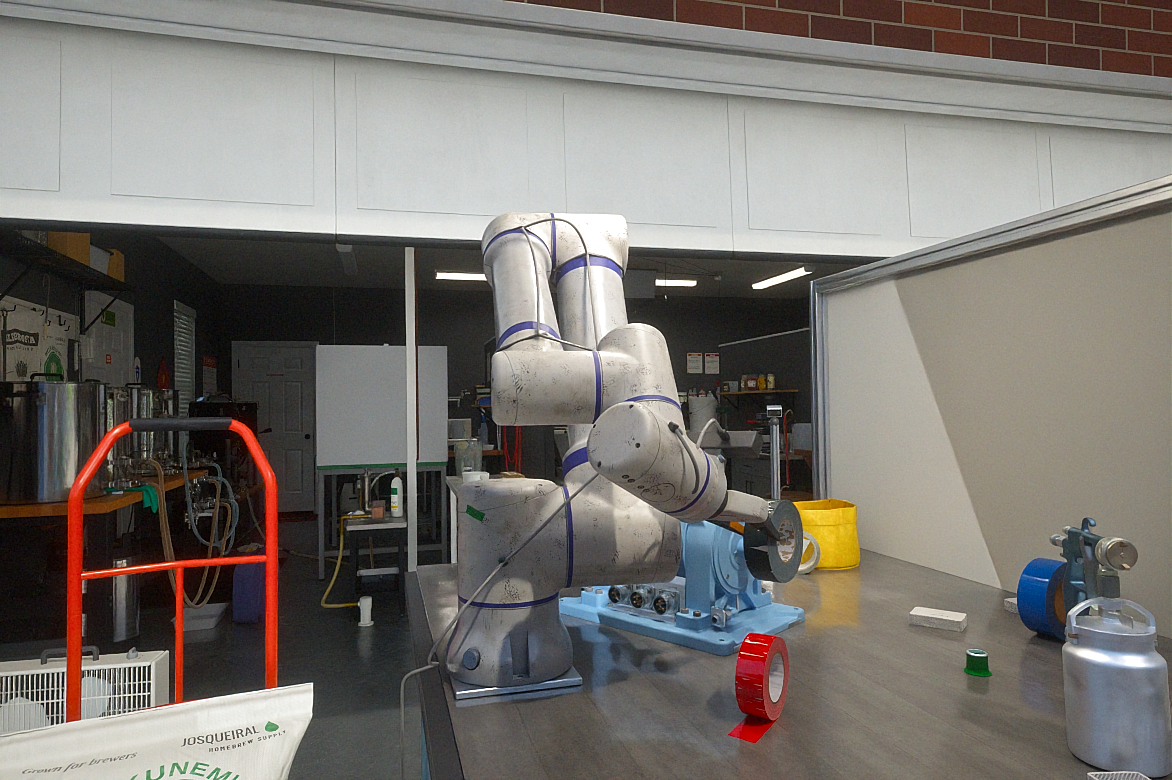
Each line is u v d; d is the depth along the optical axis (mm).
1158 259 1308
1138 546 1346
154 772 1357
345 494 8851
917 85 2362
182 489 4391
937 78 2314
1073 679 864
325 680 3507
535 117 2275
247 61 2074
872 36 2254
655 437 866
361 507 8674
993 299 1648
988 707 1009
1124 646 834
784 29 2180
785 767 847
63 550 3797
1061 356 1488
